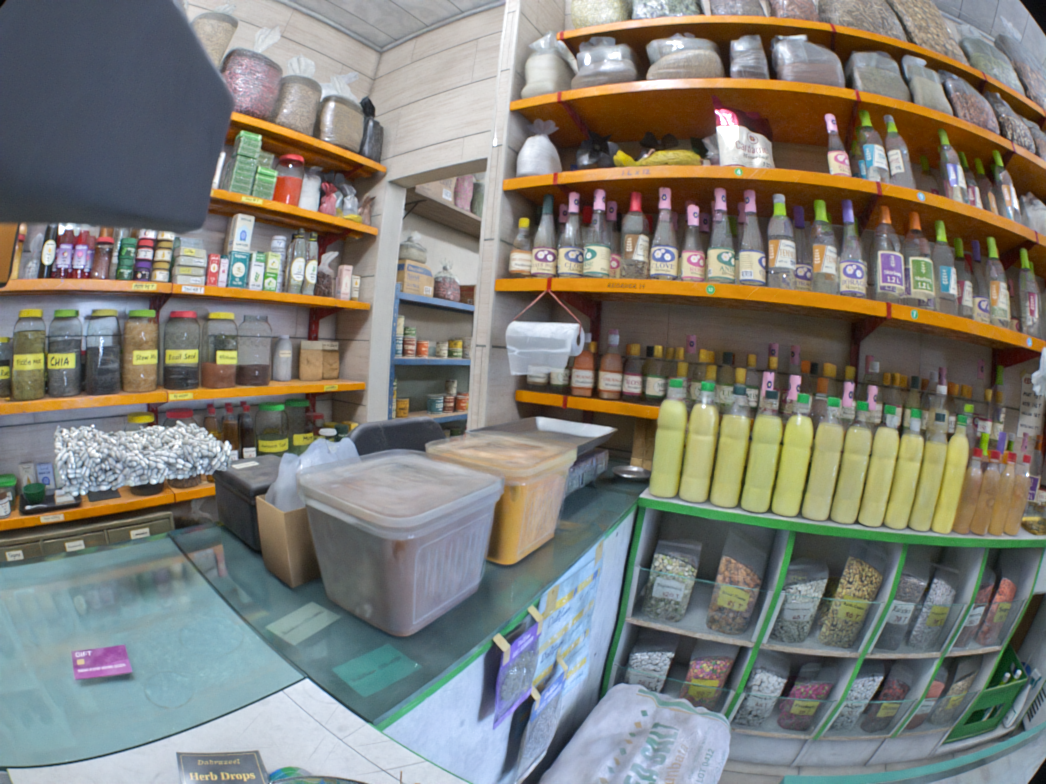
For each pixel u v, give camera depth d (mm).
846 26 664
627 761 696
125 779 122
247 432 1617
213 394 1438
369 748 282
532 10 1272
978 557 611
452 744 465
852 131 855
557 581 669
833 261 861
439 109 1882
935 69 544
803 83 786
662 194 1079
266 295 1596
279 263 1723
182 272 1263
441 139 1880
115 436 467
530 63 1225
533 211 1462
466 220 2802
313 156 1757
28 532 720
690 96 1037
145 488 1194
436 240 2901
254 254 1535
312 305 1922
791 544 913
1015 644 555
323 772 239
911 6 446
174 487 1352
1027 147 339
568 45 1173
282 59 1568
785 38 845
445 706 443
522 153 1258
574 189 1284
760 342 1290
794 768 843
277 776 214
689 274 1058
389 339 2255
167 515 1268
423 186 2320
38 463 887
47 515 789
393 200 2122
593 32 1074
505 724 603
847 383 920
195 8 995
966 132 534
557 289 1209
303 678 359
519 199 1374
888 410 791
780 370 1261
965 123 501
